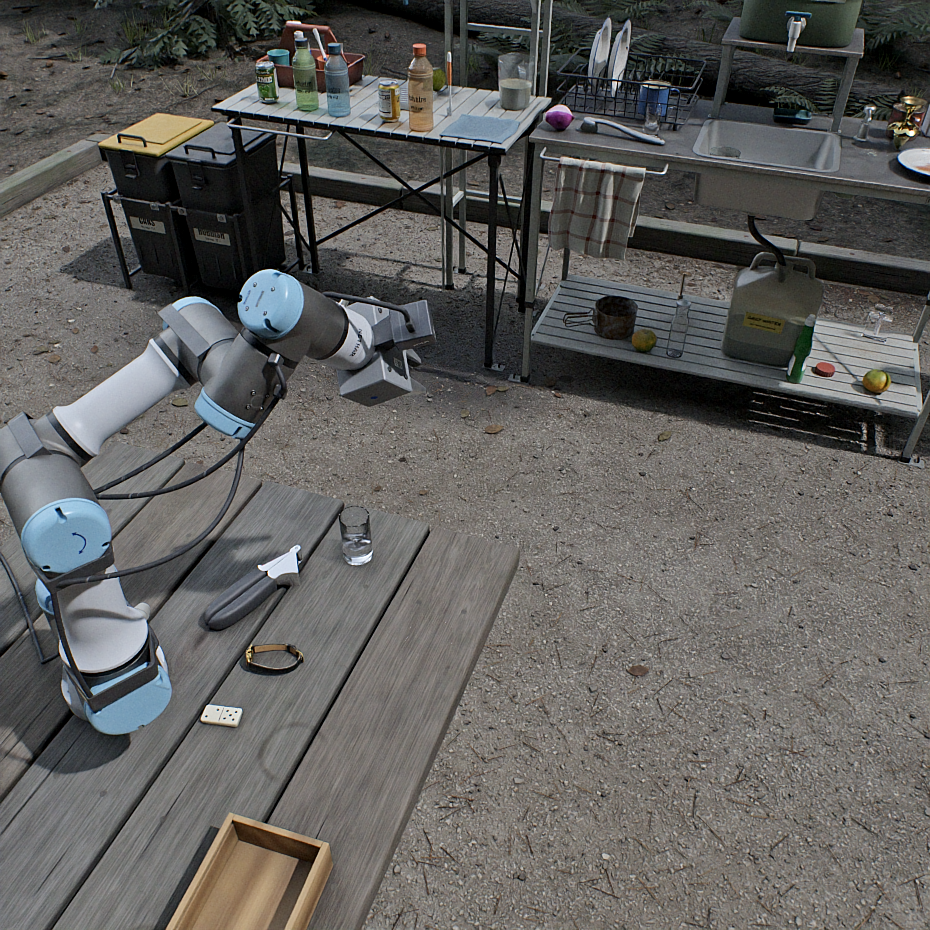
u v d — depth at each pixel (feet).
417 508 8.254
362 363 3.016
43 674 3.801
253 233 10.105
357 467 8.708
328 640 3.962
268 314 2.599
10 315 10.903
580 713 6.534
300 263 11.862
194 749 3.528
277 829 3.098
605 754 6.272
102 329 10.672
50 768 3.456
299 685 3.772
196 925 2.991
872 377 8.715
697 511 8.268
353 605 4.124
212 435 9.079
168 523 4.539
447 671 3.838
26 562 4.313
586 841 5.770
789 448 9.024
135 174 10.328
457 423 9.282
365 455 8.855
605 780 6.114
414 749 3.540
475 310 11.109
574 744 6.331
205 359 2.793
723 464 8.812
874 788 6.091
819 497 8.442
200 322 2.907
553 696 6.647
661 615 7.277
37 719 3.627
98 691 3.005
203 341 2.830
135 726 3.158
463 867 5.631
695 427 9.283
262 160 10.533
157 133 10.497
